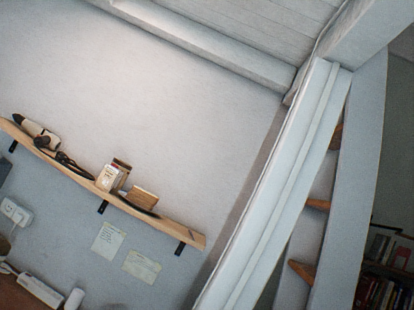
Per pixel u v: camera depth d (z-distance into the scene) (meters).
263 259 0.759
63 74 1.592
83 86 1.570
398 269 1.899
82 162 1.425
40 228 1.288
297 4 1.093
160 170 1.421
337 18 1.038
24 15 1.719
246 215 0.837
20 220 1.238
